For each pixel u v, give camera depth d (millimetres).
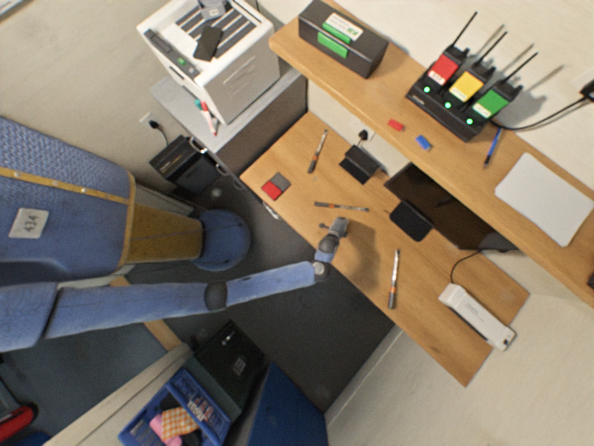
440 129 529
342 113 969
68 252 486
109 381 1542
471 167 511
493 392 814
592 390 624
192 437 946
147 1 882
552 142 492
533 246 477
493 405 785
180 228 1260
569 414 626
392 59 566
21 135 433
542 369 749
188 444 944
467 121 483
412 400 1058
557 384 692
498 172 509
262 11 841
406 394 1110
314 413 1410
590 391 626
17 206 401
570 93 412
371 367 1481
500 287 971
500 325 877
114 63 941
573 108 425
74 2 743
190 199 1797
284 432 1075
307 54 567
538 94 446
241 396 1085
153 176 1554
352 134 1038
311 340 1602
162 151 1398
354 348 1595
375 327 1623
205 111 777
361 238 1007
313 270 664
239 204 1793
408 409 1040
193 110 857
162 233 1096
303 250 1726
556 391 682
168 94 870
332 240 712
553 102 439
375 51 501
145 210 995
